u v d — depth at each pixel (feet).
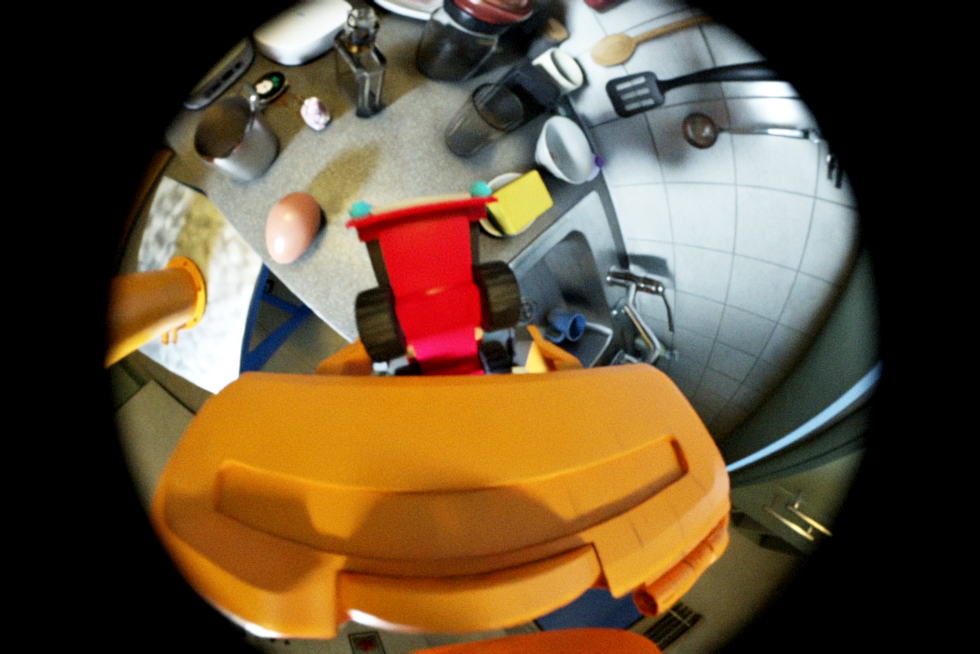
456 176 0.797
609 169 1.162
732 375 1.417
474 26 0.246
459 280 0.280
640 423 0.193
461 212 0.220
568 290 1.993
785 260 0.501
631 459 0.166
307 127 0.389
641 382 0.248
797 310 0.541
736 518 1.534
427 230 0.219
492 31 0.276
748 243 0.692
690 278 1.297
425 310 0.254
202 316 0.495
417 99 0.547
